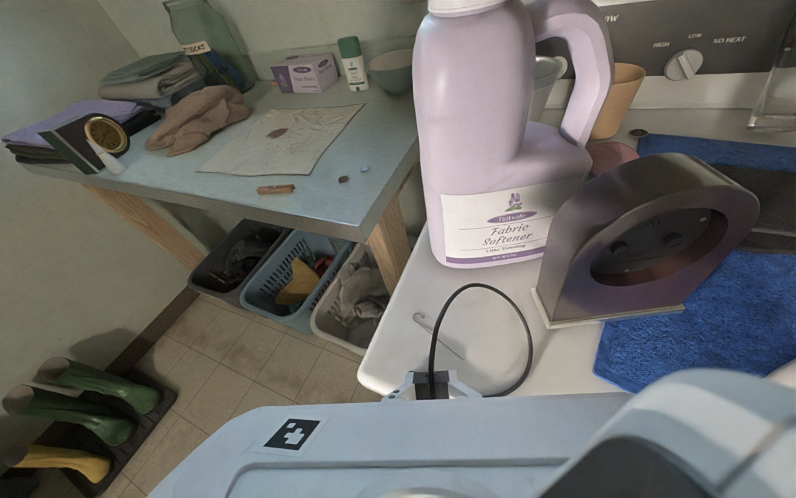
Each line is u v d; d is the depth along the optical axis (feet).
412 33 2.392
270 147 2.048
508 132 0.638
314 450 0.358
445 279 1.037
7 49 2.915
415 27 2.351
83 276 3.760
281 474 0.336
